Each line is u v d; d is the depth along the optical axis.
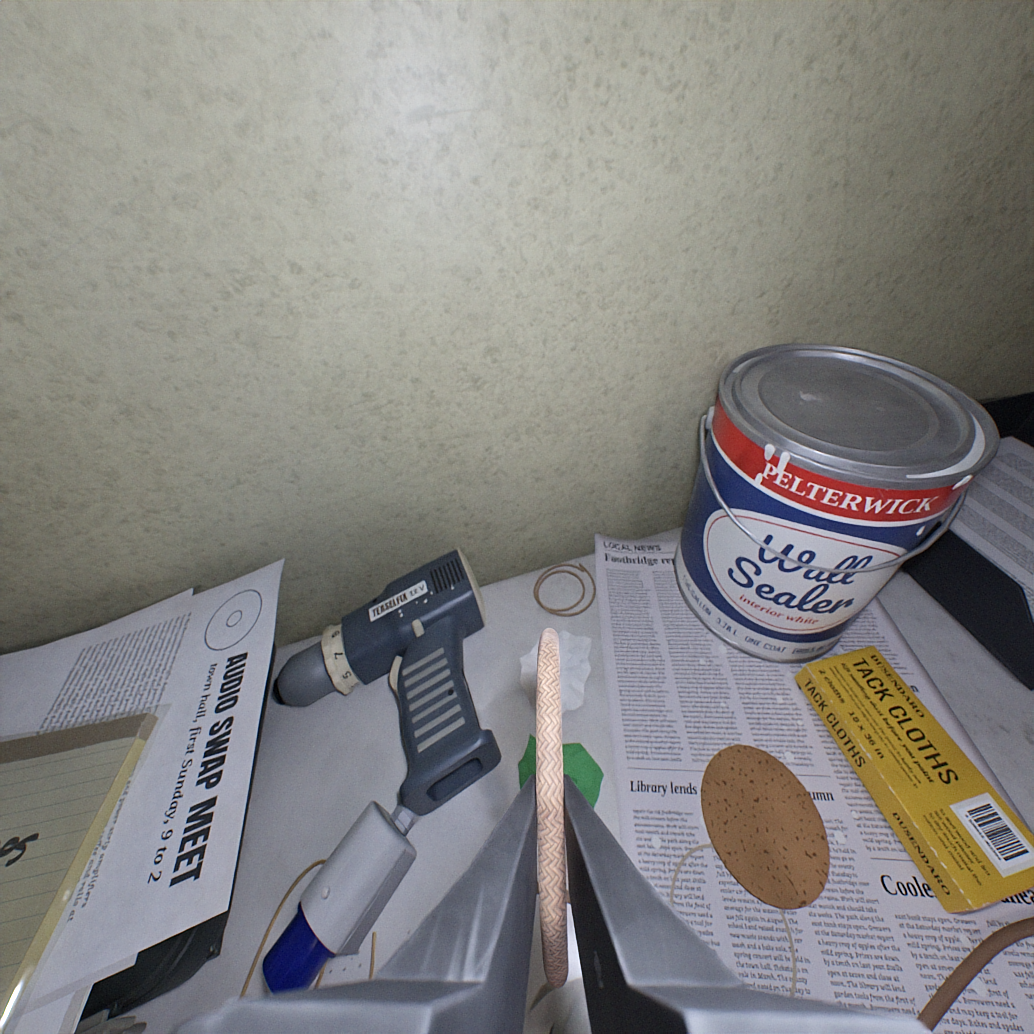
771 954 0.230
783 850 0.256
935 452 0.231
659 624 0.378
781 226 0.301
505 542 0.431
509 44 0.205
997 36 0.262
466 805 0.294
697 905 0.246
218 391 0.266
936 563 0.358
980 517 0.416
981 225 0.348
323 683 0.331
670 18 0.215
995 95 0.284
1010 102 0.290
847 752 0.285
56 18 0.165
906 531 0.238
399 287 0.258
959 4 0.246
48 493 0.277
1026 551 0.384
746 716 0.316
